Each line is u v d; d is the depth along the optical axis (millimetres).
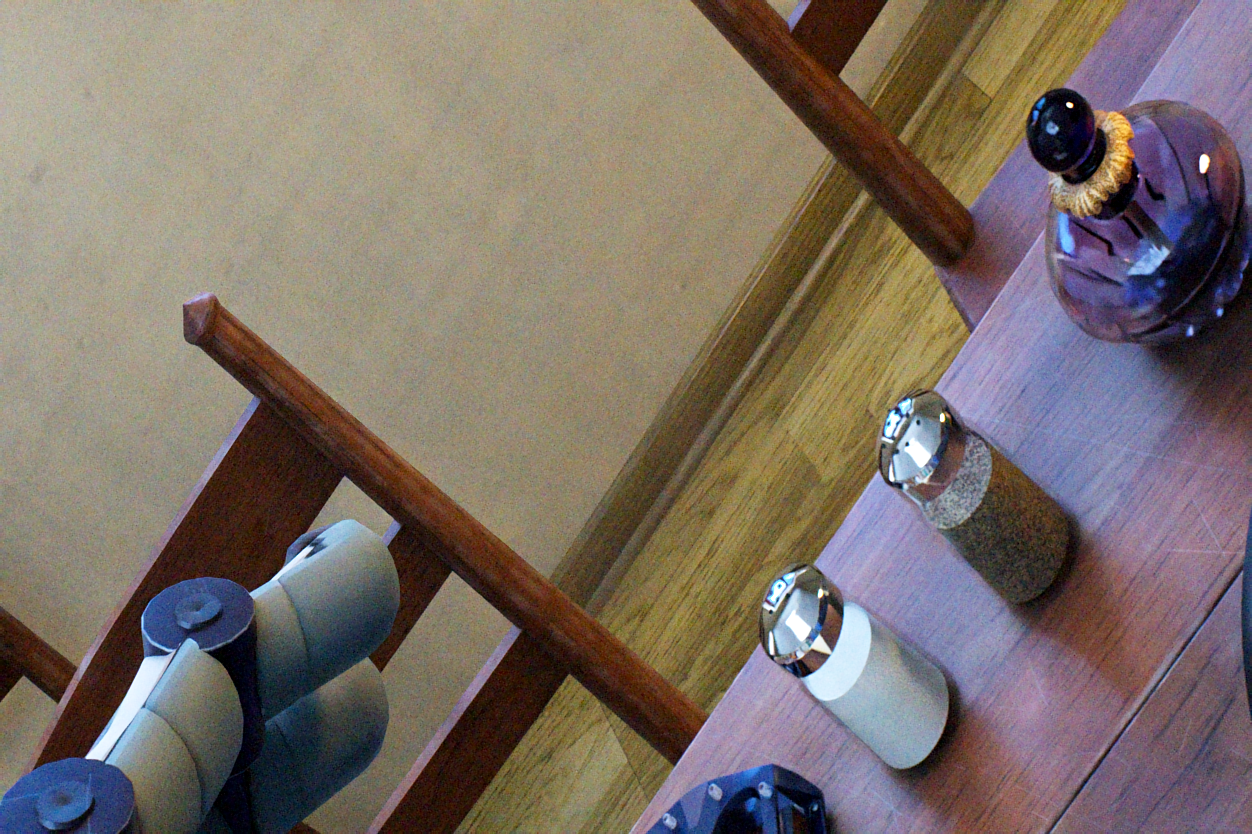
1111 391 819
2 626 1930
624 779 2102
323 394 1227
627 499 2207
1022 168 1338
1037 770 777
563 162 2074
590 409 2178
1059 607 798
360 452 1230
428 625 2224
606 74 2052
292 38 1967
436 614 2222
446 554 1257
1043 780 773
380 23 1981
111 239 1995
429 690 2253
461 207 2066
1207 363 787
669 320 2163
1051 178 791
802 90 1307
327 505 2148
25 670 1945
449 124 2033
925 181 1337
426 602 1276
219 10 1941
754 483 2118
